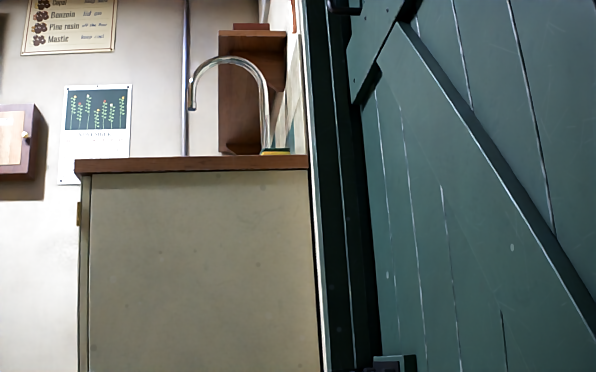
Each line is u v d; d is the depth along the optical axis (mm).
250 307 1134
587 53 409
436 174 685
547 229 471
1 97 2360
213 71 2528
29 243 2208
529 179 505
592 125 409
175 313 1110
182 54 2532
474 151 578
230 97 1921
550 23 458
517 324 491
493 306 578
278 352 1117
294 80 1376
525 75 507
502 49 547
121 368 1066
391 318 938
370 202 1060
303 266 1172
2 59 2409
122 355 1073
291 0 1348
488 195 549
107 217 1144
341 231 1056
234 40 1576
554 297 433
